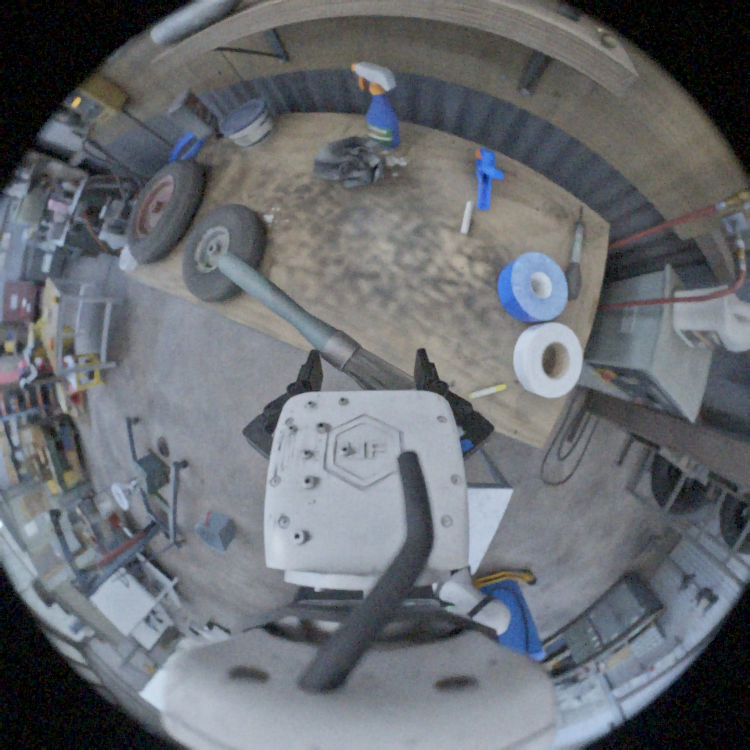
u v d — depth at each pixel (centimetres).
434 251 43.7
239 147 41.8
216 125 34.5
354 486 9.3
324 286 46.9
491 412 47.8
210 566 197.6
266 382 145.5
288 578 6.5
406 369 48.1
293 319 18.9
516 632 89.2
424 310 45.9
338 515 8.3
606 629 105.0
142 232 41.9
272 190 44.0
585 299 41.3
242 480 161.4
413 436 11.2
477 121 36.7
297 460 10.2
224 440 157.1
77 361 178.7
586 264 39.7
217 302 49.7
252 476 159.4
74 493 216.8
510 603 117.1
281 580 181.7
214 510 173.3
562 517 142.1
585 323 42.2
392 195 42.3
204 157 42.7
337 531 7.8
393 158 40.4
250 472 158.9
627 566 147.1
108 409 178.4
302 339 49.1
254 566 182.5
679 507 68.2
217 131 37.6
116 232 65.8
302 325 18.8
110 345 162.2
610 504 136.3
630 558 144.6
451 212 41.8
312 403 12.5
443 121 42.0
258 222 41.2
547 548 148.2
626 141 12.9
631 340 44.8
